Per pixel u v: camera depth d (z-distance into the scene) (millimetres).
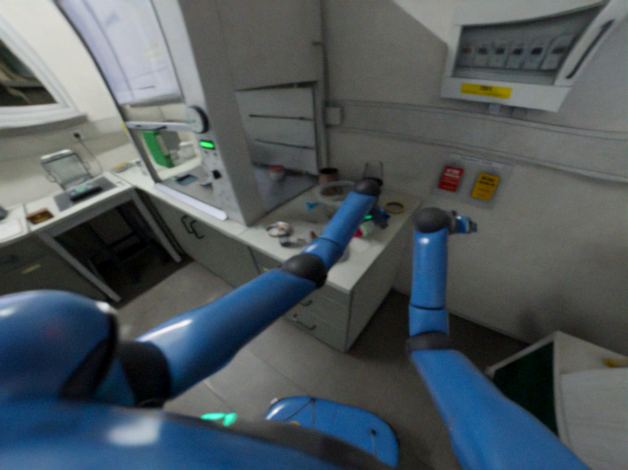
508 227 943
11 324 113
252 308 333
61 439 67
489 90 623
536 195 798
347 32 803
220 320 293
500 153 758
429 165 991
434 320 449
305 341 1396
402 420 995
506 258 1034
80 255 1760
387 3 667
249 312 326
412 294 499
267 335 1437
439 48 683
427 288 468
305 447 98
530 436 180
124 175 1615
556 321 1049
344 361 1281
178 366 230
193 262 2015
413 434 936
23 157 1291
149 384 192
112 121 1634
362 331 1389
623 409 448
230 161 766
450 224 493
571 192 714
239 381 1197
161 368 217
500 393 243
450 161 915
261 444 90
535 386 705
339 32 817
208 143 719
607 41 484
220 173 802
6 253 1015
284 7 635
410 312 489
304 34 749
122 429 78
